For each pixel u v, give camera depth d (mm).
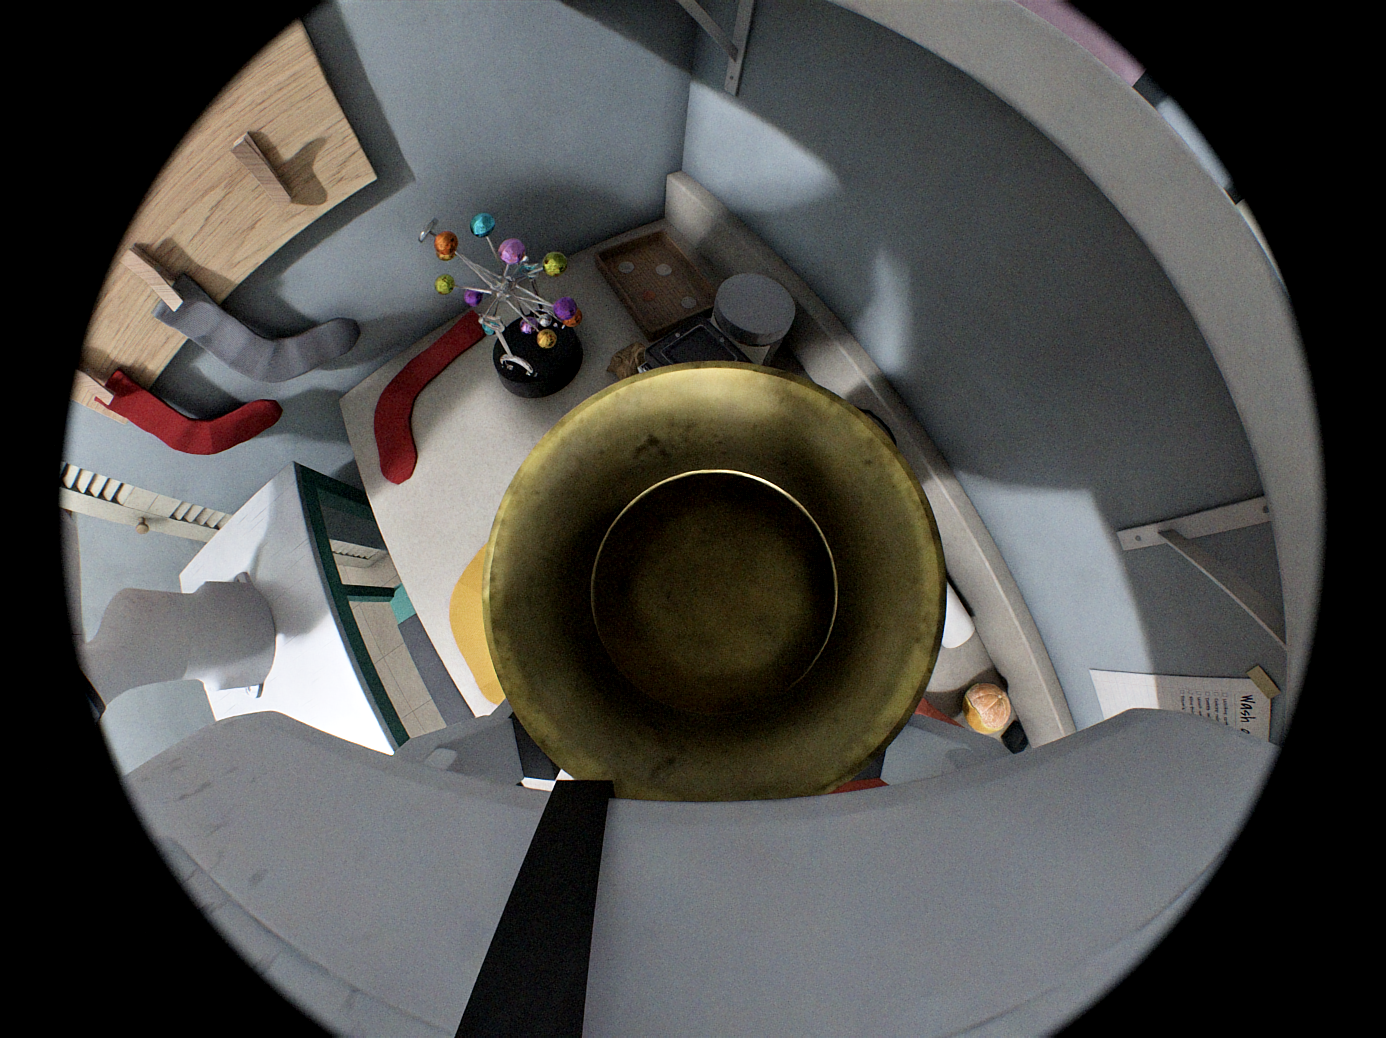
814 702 82
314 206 218
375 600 966
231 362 254
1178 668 207
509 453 469
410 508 442
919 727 72
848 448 82
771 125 320
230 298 218
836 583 99
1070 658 360
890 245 321
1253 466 107
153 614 178
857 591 87
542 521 87
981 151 183
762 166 377
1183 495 174
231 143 100
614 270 533
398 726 398
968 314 296
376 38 122
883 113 221
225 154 103
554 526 89
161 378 191
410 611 1038
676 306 529
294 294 285
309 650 368
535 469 85
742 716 91
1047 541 339
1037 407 282
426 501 446
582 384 496
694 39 281
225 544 371
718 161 424
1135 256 134
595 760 73
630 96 333
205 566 357
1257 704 109
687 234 551
